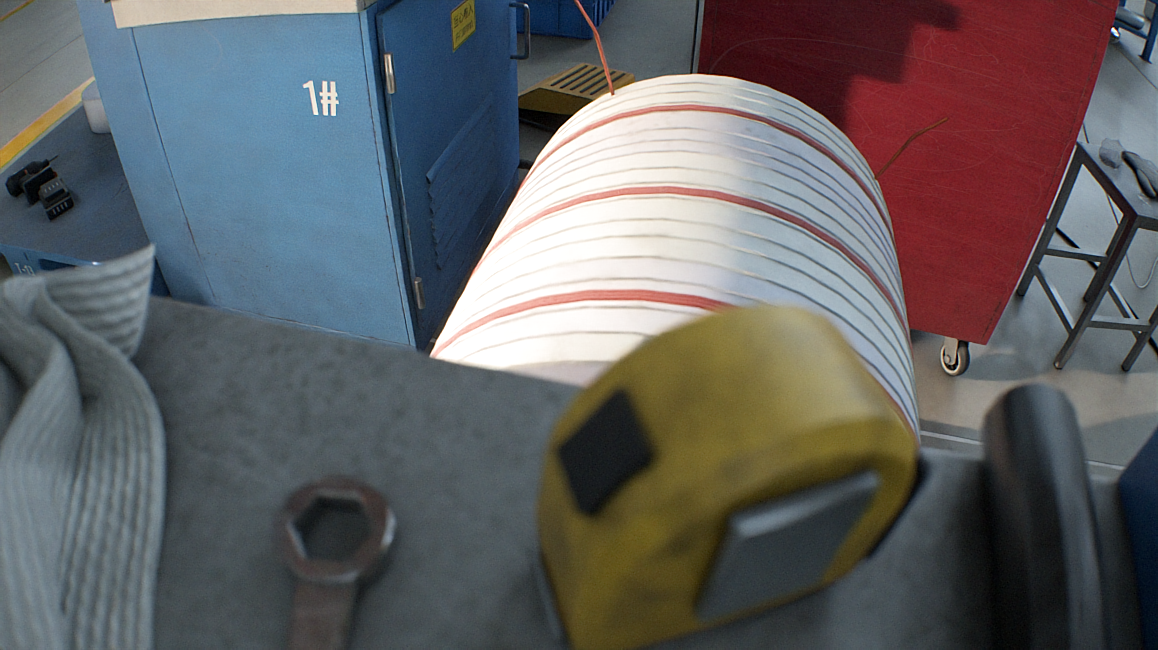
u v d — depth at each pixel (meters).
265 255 1.213
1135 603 0.142
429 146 1.121
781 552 0.117
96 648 0.138
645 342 0.125
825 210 0.557
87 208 1.464
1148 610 0.135
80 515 0.165
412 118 1.034
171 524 0.168
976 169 0.967
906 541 0.166
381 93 0.942
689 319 0.127
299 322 1.320
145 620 0.146
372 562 0.156
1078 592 0.120
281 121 0.997
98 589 0.150
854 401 0.112
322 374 0.206
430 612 0.155
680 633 0.146
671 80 0.697
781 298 0.461
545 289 0.492
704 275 0.465
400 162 1.029
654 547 0.111
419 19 0.969
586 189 0.576
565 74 1.884
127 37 0.959
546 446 0.189
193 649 0.143
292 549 0.157
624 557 0.114
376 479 0.181
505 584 0.161
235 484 0.178
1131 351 1.256
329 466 0.183
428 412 0.197
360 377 0.206
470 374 0.207
